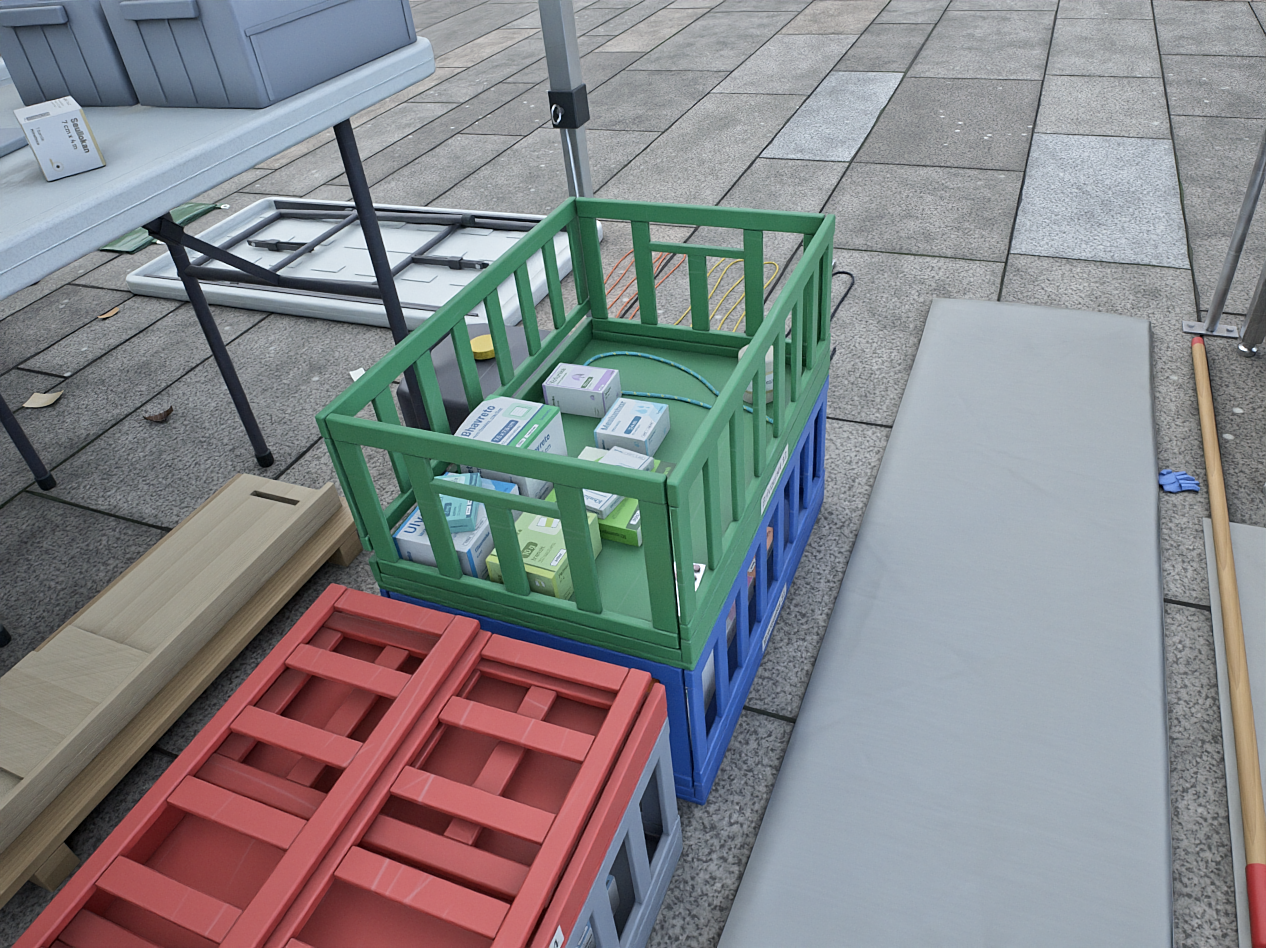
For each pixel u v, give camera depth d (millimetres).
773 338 997
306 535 1443
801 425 1221
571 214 1333
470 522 1018
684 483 791
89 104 1079
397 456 1046
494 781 799
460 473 1145
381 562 1032
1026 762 1060
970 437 1568
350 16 1067
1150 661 1162
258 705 892
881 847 994
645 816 1009
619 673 860
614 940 846
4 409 1635
